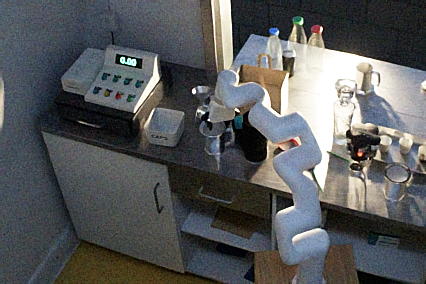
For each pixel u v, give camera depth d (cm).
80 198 320.6
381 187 251.2
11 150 286.3
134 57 284.5
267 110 219.9
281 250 217.0
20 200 301.9
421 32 407.2
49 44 294.3
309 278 228.5
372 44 430.1
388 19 411.3
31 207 312.3
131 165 284.0
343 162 262.1
